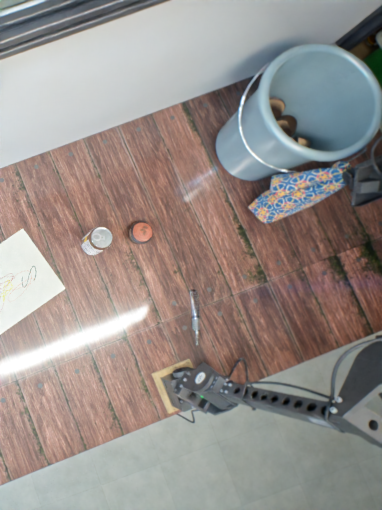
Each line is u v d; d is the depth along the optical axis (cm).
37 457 104.3
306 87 99.9
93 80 83.4
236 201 112.7
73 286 109.6
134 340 108.0
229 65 102.8
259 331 108.5
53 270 110.1
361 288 110.0
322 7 90.1
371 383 53.4
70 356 107.4
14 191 112.7
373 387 52.8
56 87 80.4
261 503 180.5
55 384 106.5
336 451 183.4
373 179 77.4
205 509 180.1
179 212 112.3
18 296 109.2
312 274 110.4
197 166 113.9
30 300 109.0
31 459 104.2
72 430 105.1
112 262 110.5
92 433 105.1
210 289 109.7
